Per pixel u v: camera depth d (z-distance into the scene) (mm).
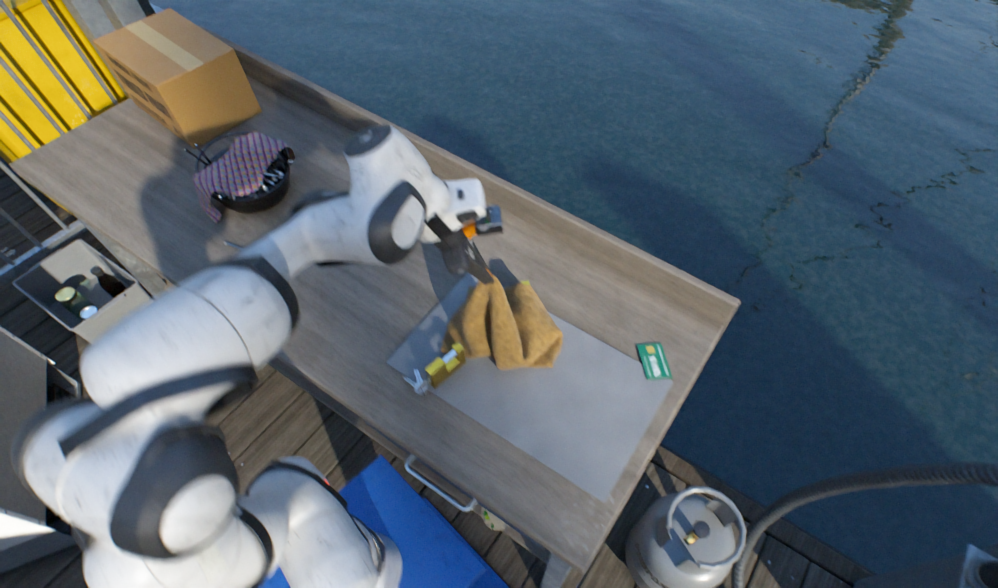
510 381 1090
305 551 733
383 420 1039
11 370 1607
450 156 1321
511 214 1337
